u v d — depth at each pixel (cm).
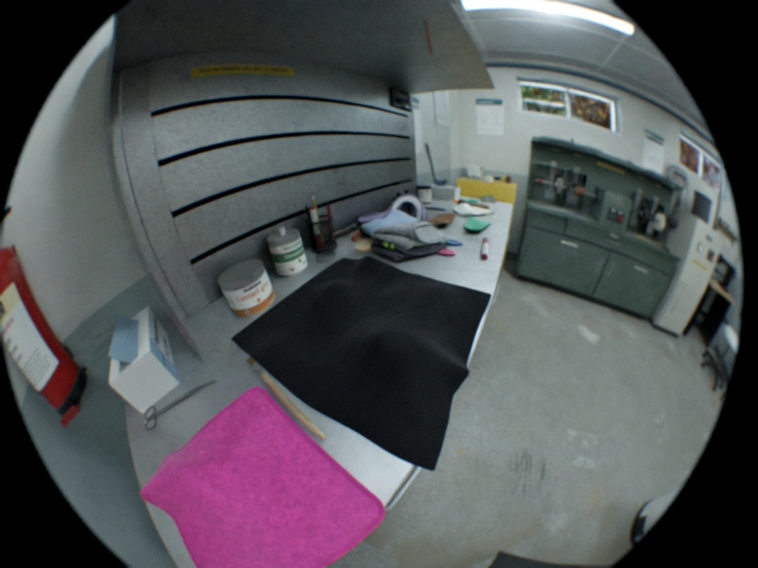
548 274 165.4
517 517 41.8
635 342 90.1
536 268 171.6
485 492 58.3
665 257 66.5
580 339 116.1
